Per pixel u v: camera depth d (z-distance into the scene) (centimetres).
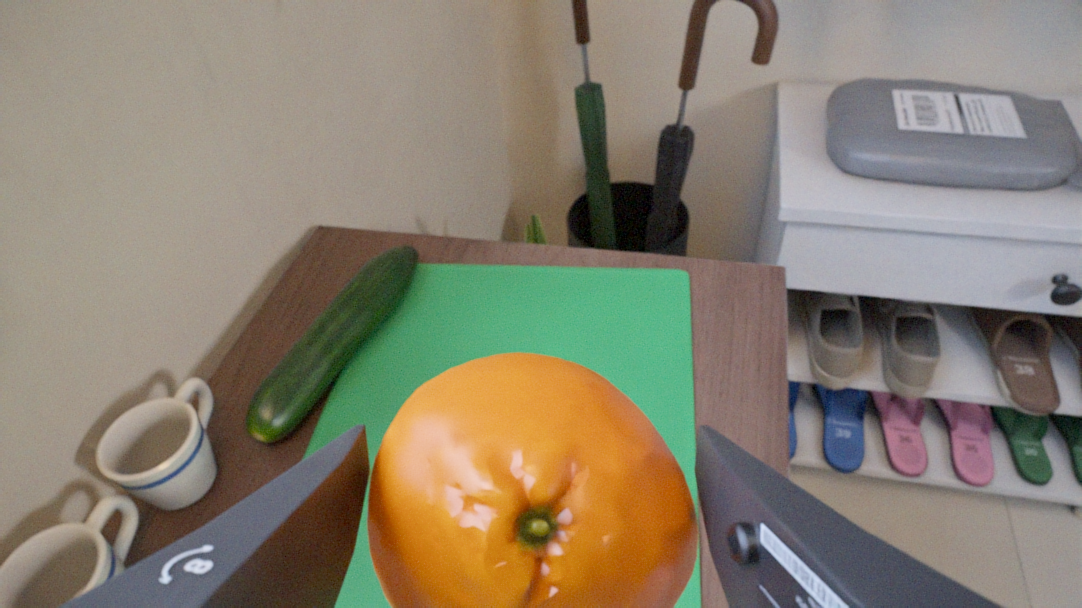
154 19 44.5
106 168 42.2
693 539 11.5
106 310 43.4
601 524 10.1
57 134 38.7
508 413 10.8
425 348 51.3
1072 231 75.3
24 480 39.0
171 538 42.2
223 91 51.6
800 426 125.7
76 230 40.6
